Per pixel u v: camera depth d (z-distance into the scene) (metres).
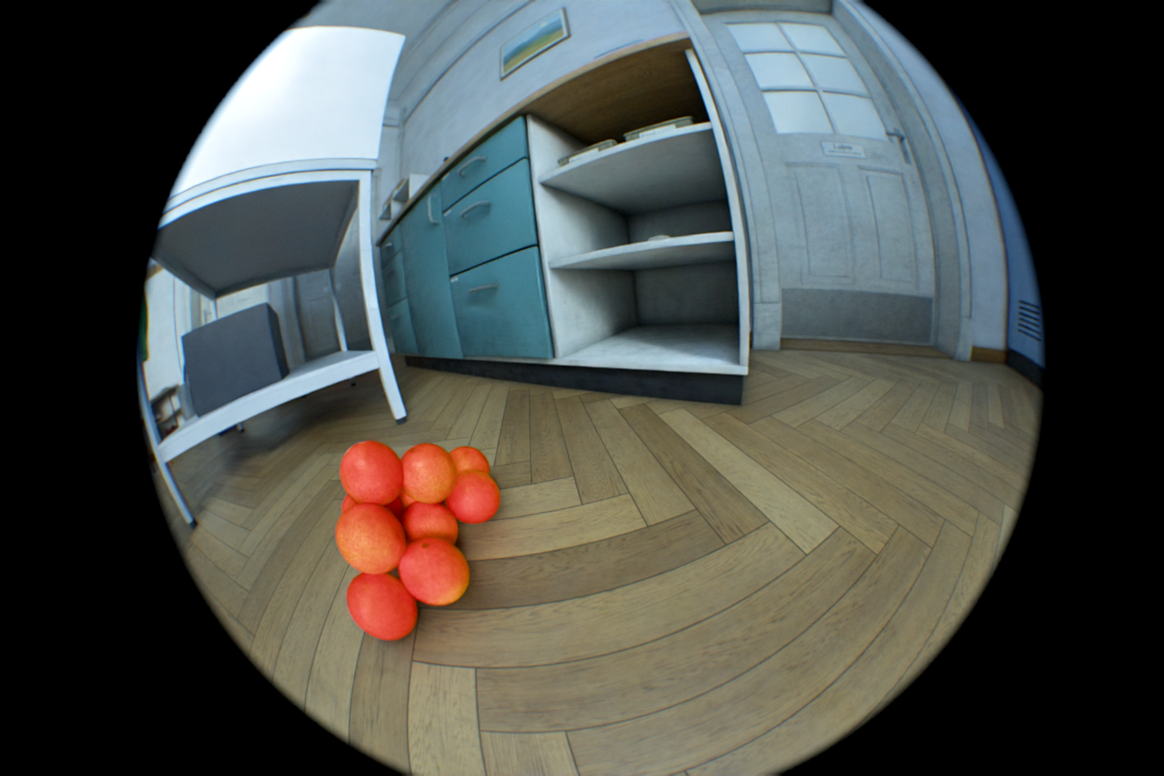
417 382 1.118
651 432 0.509
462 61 1.249
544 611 0.188
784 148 0.771
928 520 0.109
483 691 0.094
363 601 0.114
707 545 0.242
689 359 0.586
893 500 0.177
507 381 0.966
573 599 0.201
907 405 0.340
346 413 0.780
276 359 0.392
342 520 0.151
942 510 0.100
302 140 0.244
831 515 0.215
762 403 0.541
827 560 0.162
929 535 0.091
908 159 0.366
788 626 0.116
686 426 0.510
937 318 0.524
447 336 1.033
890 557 0.113
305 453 0.469
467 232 0.788
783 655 0.090
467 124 1.441
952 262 0.343
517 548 0.271
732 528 0.255
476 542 0.278
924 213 0.432
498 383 0.954
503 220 0.688
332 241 0.799
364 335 2.501
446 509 0.271
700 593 0.186
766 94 0.687
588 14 0.684
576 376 0.785
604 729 0.065
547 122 0.610
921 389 0.365
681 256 0.696
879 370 0.548
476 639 0.149
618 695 0.098
